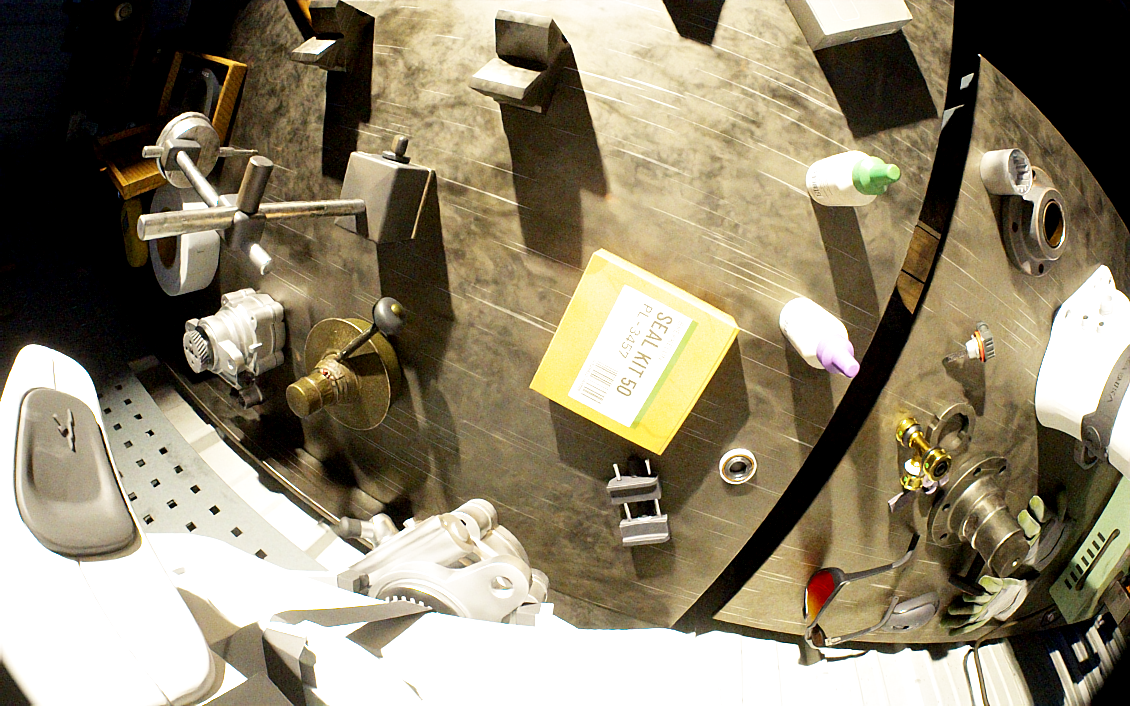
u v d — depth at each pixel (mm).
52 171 717
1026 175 199
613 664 88
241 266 421
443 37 309
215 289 446
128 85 461
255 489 414
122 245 538
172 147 193
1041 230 203
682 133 284
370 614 92
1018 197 226
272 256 402
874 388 899
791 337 258
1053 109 647
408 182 304
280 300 411
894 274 262
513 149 316
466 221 337
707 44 264
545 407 354
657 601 373
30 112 590
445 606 146
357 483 438
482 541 200
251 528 312
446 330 362
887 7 189
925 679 300
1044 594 252
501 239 333
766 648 410
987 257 260
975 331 277
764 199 279
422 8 307
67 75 669
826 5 204
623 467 348
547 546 387
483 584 153
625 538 338
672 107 282
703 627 443
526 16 240
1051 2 473
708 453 327
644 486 318
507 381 357
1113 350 141
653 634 107
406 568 159
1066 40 500
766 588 384
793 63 251
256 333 372
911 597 338
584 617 372
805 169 267
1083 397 173
